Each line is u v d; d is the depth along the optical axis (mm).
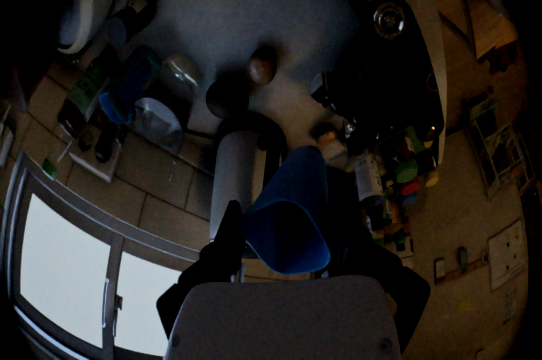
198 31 202
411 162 271
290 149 418
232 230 117
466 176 879
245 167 303
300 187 114
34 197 104
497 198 507
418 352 764
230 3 173
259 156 317
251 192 293
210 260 94
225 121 342
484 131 661
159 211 327
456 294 691
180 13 174
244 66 255
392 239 1121
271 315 56
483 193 675
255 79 239
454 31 217
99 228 246
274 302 60
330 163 446
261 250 144
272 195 112
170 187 359
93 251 226
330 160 436
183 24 189
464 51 481
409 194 362
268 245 151
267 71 229
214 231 281
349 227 87
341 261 101
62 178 160
